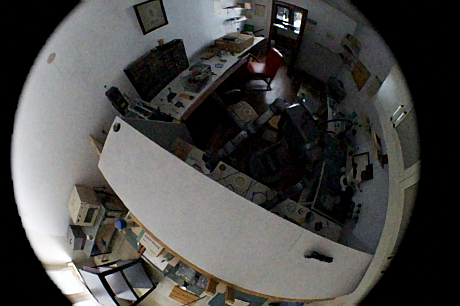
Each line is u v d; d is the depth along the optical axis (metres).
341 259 0.234
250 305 0.492
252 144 2.019
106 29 0.482
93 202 1.084
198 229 0.409
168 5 0.792
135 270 1.177
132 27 0.731
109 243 1.343
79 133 0.899
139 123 0.784
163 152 0.477
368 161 0.731
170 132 1.158
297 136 0.744
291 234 0.334
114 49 0.768
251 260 0.350
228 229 0.387
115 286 0.675
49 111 0.387
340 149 1.073
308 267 0.284
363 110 0.941
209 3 1.178
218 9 1.429
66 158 0.791
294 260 0.310
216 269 0.371
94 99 0.920
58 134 0.604
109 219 1.382
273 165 1.487
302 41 2.001
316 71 2.519
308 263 0.289
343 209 0.797
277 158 1.635
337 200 0.876
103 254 1.199
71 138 0.805
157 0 0.604
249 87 2.534
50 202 0.525
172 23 1.109
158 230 0.443
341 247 0.254
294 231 0.333
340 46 1.251
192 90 1.513
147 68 1.254
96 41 0.495
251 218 0.375
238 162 1.928
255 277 0.331
